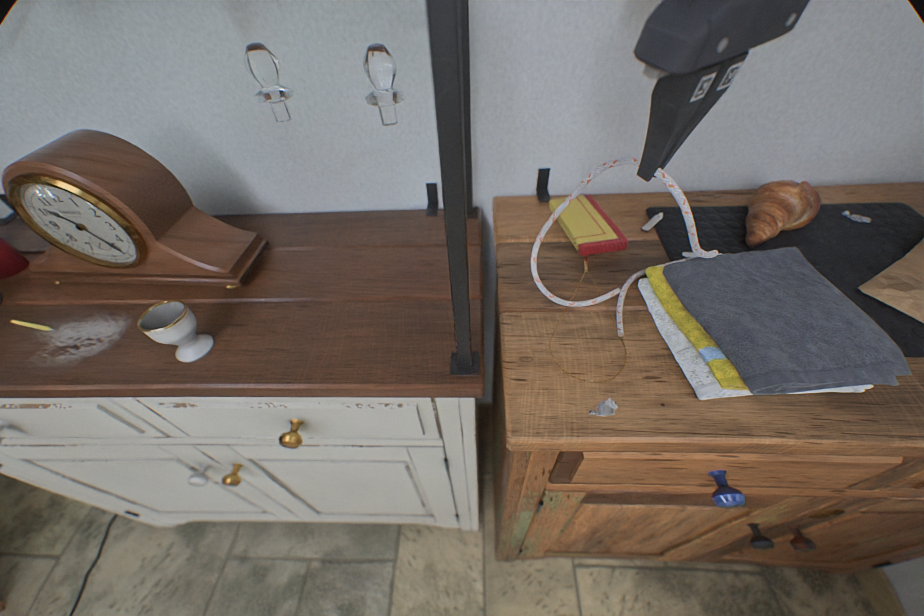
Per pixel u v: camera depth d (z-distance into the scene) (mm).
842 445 327
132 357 451
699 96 241
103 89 535
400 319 472
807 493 479
